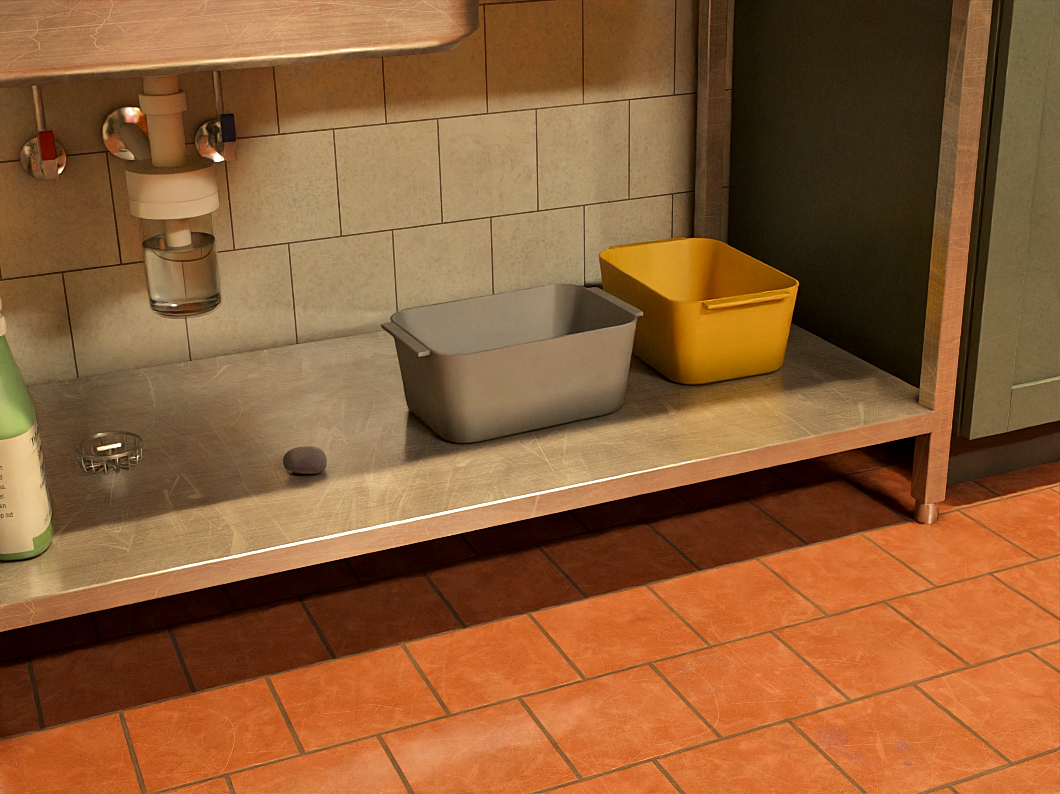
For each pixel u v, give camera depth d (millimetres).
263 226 1969
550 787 1336
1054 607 1623
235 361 1969
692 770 1356
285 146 1944
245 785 1348
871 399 1795
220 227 1945
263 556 1452
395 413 1782
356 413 1785
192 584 1430
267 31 1304
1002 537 1783
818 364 1915
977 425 1808
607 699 1469
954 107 1629
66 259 1877
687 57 2146
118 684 1512
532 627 1604
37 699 1489
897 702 1454
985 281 1735
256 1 1292
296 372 1924
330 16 1323
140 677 1524
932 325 1731
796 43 2015
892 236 1886
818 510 1863
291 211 1978
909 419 1745
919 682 1487
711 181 2183
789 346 1982
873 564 1725
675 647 1559
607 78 2105
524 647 1565
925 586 1673
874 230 1920
